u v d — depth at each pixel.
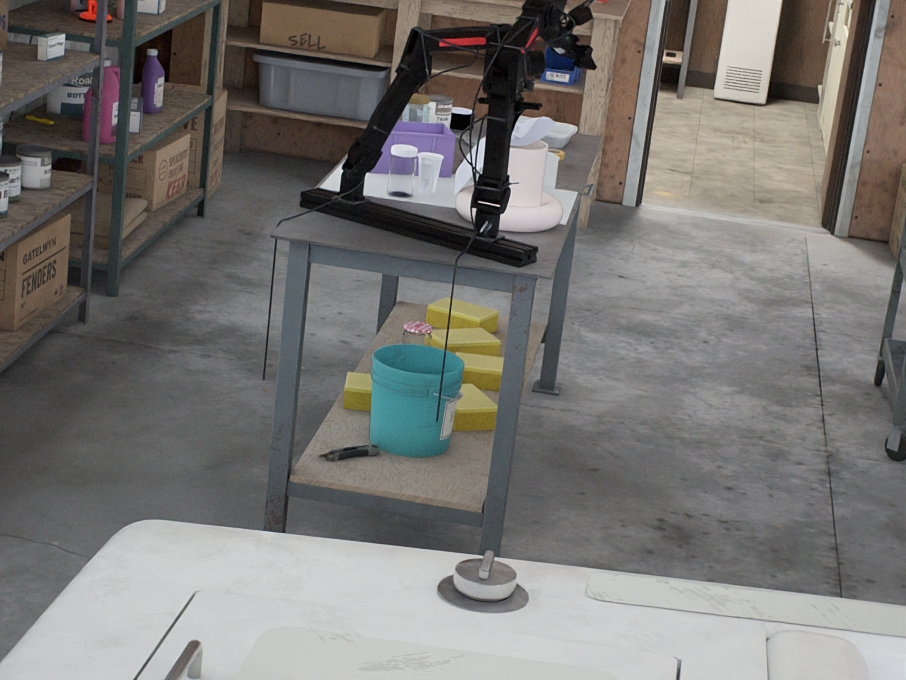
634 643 1.910
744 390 6.760
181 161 7.795
